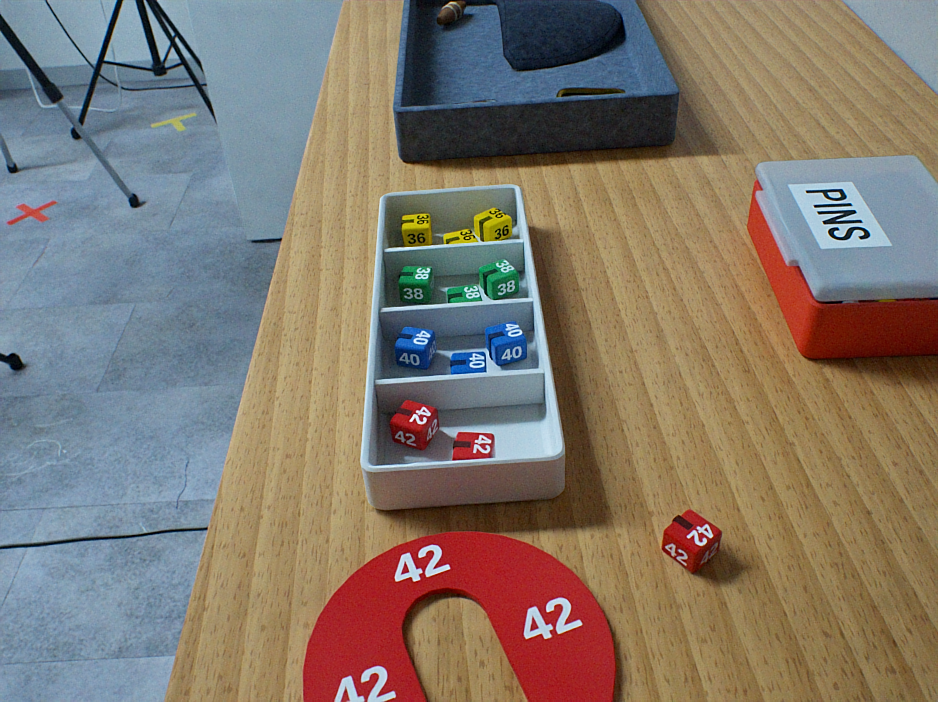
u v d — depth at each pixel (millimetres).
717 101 590
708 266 447
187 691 285
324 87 645
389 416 373
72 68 3018
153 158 2600
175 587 1433
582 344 406
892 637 285
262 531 333
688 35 680
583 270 451
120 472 1636
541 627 291
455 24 712
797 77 611
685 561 307
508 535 325
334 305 440
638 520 327
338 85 646
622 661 284
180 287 2084
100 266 2173
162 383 1822
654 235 471
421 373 393
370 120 598
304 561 322
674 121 536
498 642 292
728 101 589
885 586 300
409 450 357
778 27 681
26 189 2499
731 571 308
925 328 375
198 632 302
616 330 412
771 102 584
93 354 1909
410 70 633
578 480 344
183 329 1958
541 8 665
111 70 3025
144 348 1915
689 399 374
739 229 471
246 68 1923
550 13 661
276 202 2135
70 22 2925
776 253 417
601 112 530
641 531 323
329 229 495
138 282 2110
